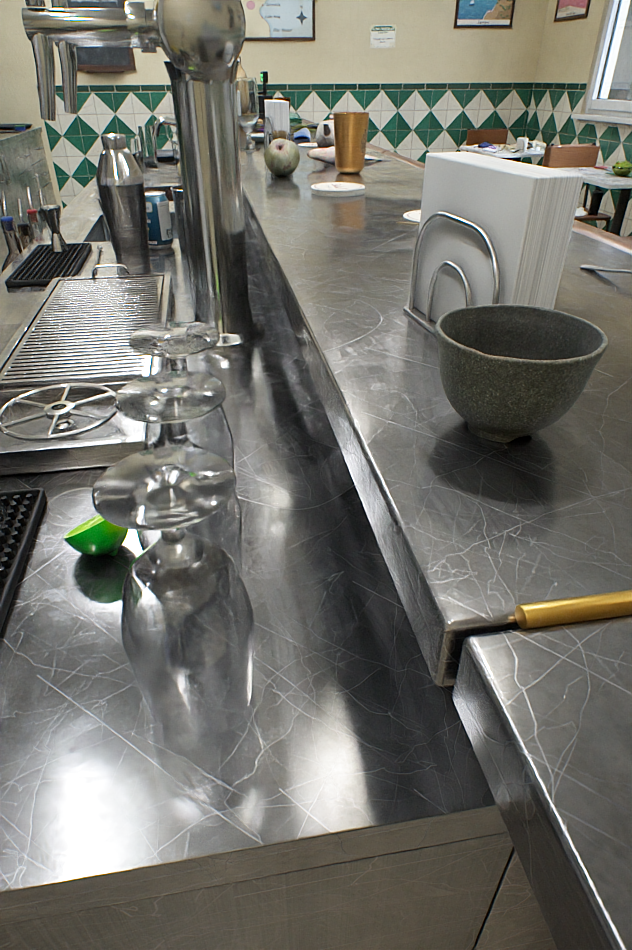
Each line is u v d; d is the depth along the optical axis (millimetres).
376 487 322
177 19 587
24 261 1239
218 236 794
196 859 302
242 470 598
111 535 467
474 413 332
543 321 362
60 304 953
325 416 692
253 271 1208
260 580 467
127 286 1028
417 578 263
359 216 914
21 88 4665
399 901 375
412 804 323
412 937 414
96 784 333
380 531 322
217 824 315
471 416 336
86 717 368
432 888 372
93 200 1913
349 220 889
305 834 310
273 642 416
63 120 4823
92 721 365
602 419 372
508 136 5433
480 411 327
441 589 249
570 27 4660
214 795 327
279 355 844
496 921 423
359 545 501
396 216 913
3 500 538
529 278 397
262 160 1530
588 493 306
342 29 4789
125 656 406
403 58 4966
